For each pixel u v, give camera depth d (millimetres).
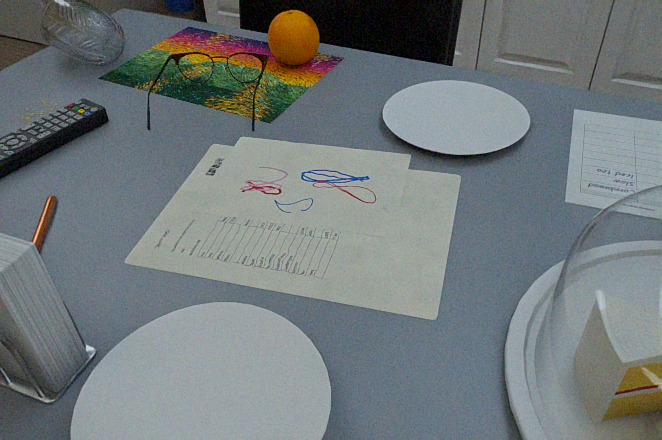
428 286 522
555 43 1999
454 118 737
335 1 983
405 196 621
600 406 392
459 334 481
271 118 753
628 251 527
